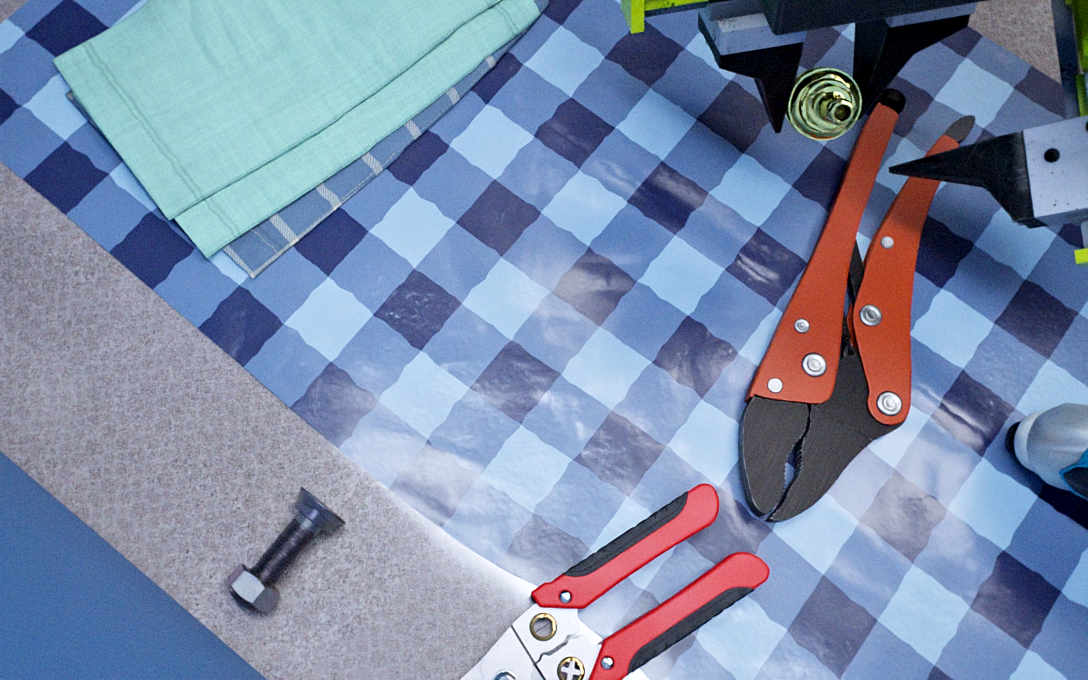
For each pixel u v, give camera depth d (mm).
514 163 571
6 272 542
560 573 507
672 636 482
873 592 511
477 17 581
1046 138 441
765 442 517
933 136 587
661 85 590
